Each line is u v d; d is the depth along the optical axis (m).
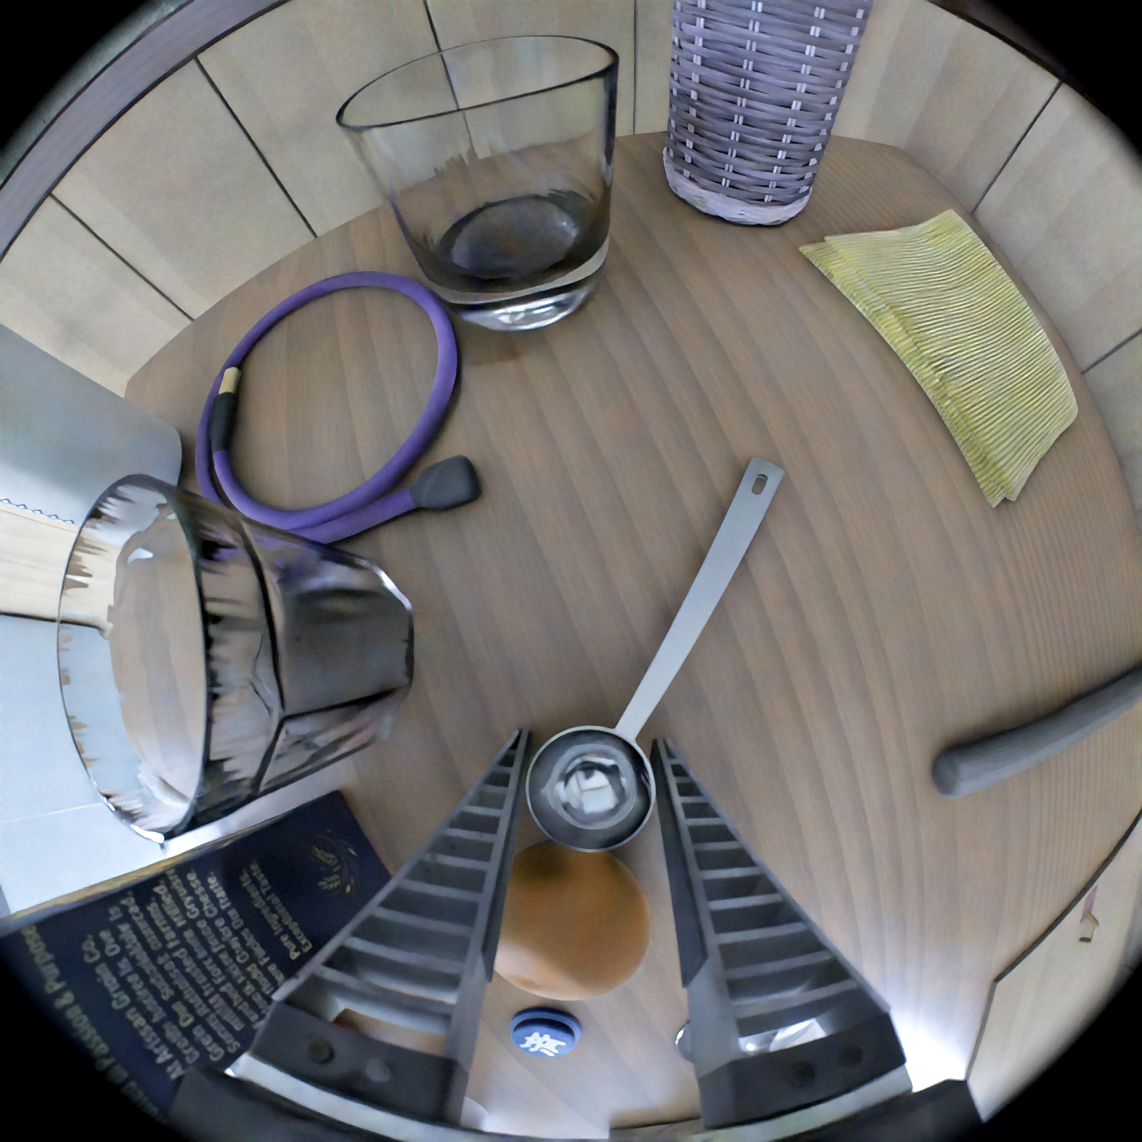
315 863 0.100
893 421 0.143
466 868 0.072
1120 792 0.088
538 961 0.076
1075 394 0.137
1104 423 0.134
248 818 0.134
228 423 0.158
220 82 0.089
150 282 0.201
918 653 0.128
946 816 0.114
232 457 0.163
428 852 0.074
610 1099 0.096
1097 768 0.099
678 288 0.159
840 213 0.165
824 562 0.136
